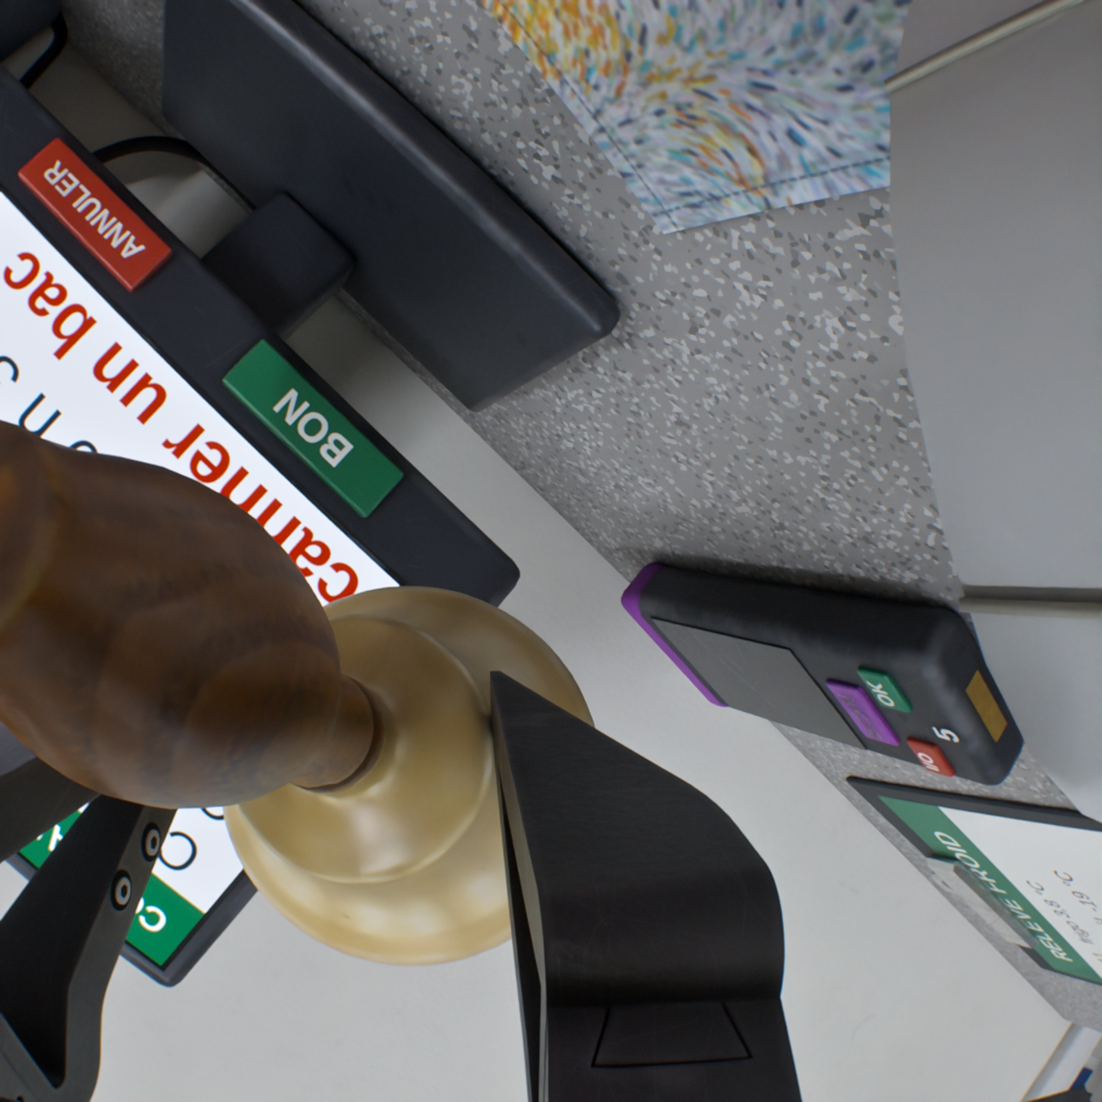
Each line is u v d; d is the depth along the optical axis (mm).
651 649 447
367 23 215
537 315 256
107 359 247
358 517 274
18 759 90
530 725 114
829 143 154
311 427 266
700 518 331
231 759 62
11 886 332
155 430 252
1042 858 346
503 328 276
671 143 183
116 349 248
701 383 259
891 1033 498
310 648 69
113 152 325
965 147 52
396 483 275
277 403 263
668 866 73
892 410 210
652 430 302
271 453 265
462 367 321
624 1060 63
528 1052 94
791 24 136
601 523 401
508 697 127
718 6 143
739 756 462
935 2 58
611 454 338
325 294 301
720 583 346
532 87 200
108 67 343
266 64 232
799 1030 472
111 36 314
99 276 247
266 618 61
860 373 207
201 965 361
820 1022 478
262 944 372
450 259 262
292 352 270
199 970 360
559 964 67
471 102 219
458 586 284
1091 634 52
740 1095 59
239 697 59
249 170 300
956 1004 520
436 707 140
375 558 274
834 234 177
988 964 532
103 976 103
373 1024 387
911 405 203
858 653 272
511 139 222
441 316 298
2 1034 78
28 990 93
